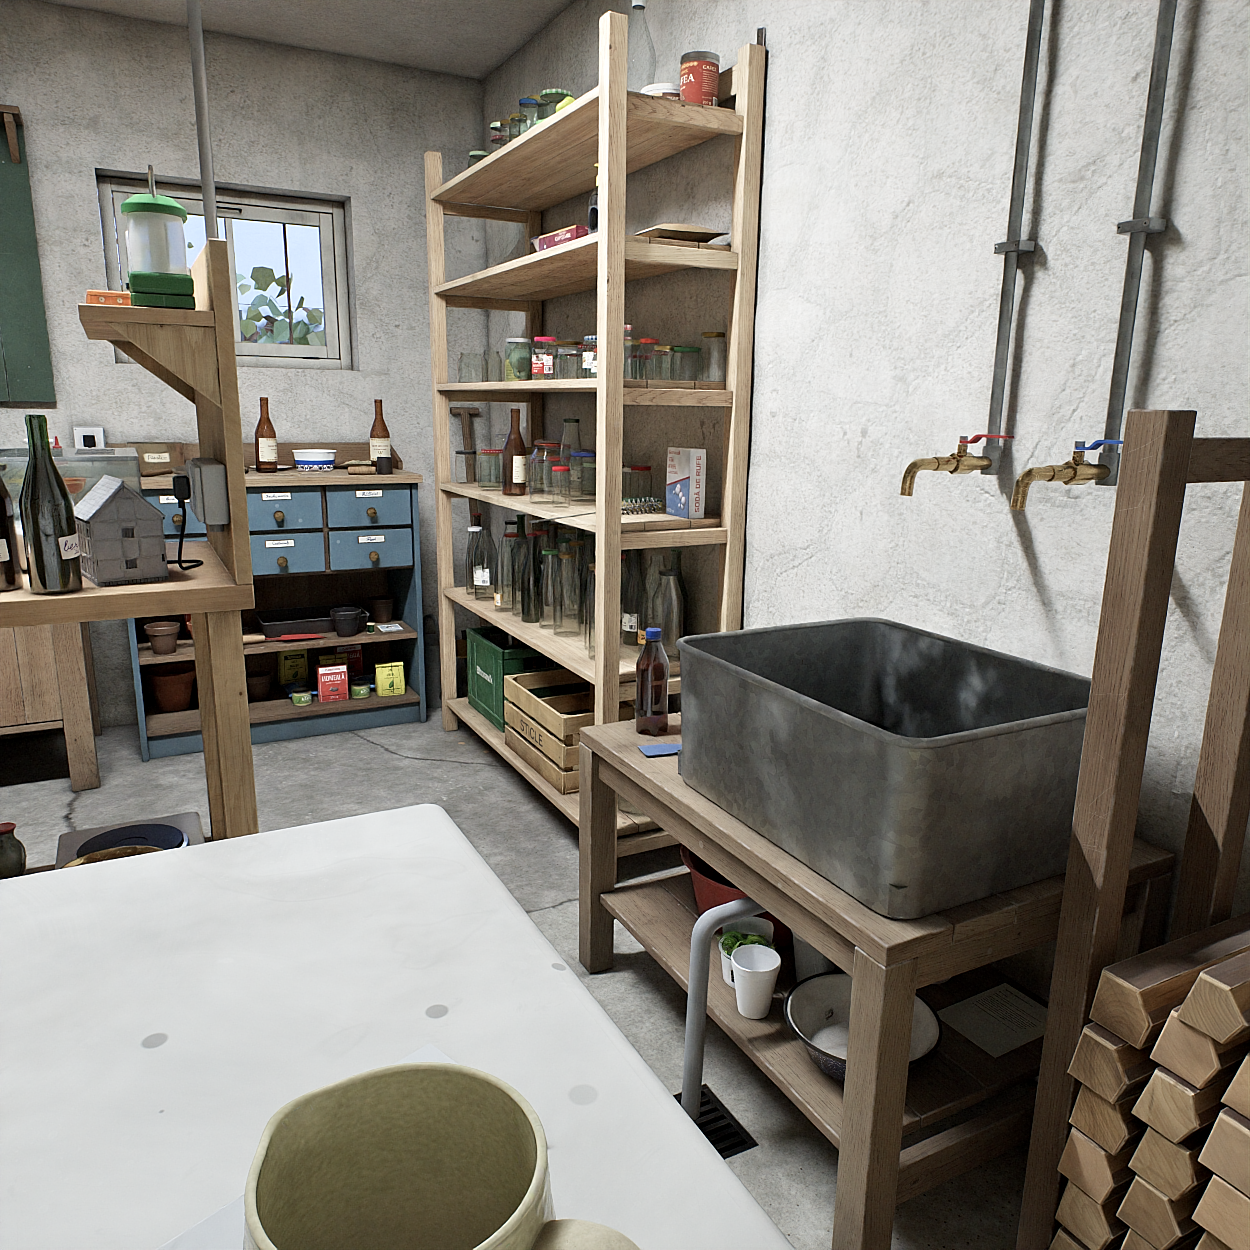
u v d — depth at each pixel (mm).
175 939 519
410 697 3460
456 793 2872
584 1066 425
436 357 3107
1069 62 1441
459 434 3772
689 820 1541
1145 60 1337
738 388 2206
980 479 1662
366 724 3417
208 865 601
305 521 3151
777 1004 1588
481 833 2609
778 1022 1542
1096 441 1346
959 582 1726
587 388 2225
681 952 1734
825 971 1614
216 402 1436
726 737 1481
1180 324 1329
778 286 2109
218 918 540
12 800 2771
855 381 1916
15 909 546
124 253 3226
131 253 1375
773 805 1389
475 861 614
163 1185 357
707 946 1468
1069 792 1286
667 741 1828
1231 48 1235
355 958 504
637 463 2762
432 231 3018
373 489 3232
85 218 3055
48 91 2941
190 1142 378
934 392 1733
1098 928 1150
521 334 3435
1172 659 1386
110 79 3011
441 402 3146
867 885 1222
